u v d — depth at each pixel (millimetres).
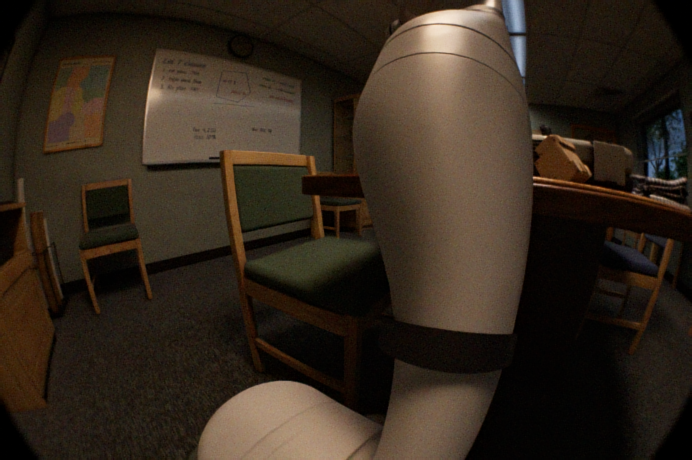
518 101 69
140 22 1014
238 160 748
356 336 516
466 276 50
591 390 440
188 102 1684
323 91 3014
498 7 113
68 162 918
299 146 2835
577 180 247
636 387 277
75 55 641
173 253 1823
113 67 1001
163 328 984
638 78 833
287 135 2669
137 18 968
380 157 76
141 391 548
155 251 1679
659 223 92
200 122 1830
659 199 164
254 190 796
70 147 898
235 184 732
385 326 67
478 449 429
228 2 1301
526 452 348
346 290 544
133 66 1160
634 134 1545
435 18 83
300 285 589
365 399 710
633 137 1595
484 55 69
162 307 1184
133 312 1052
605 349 604
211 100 1859
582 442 258
